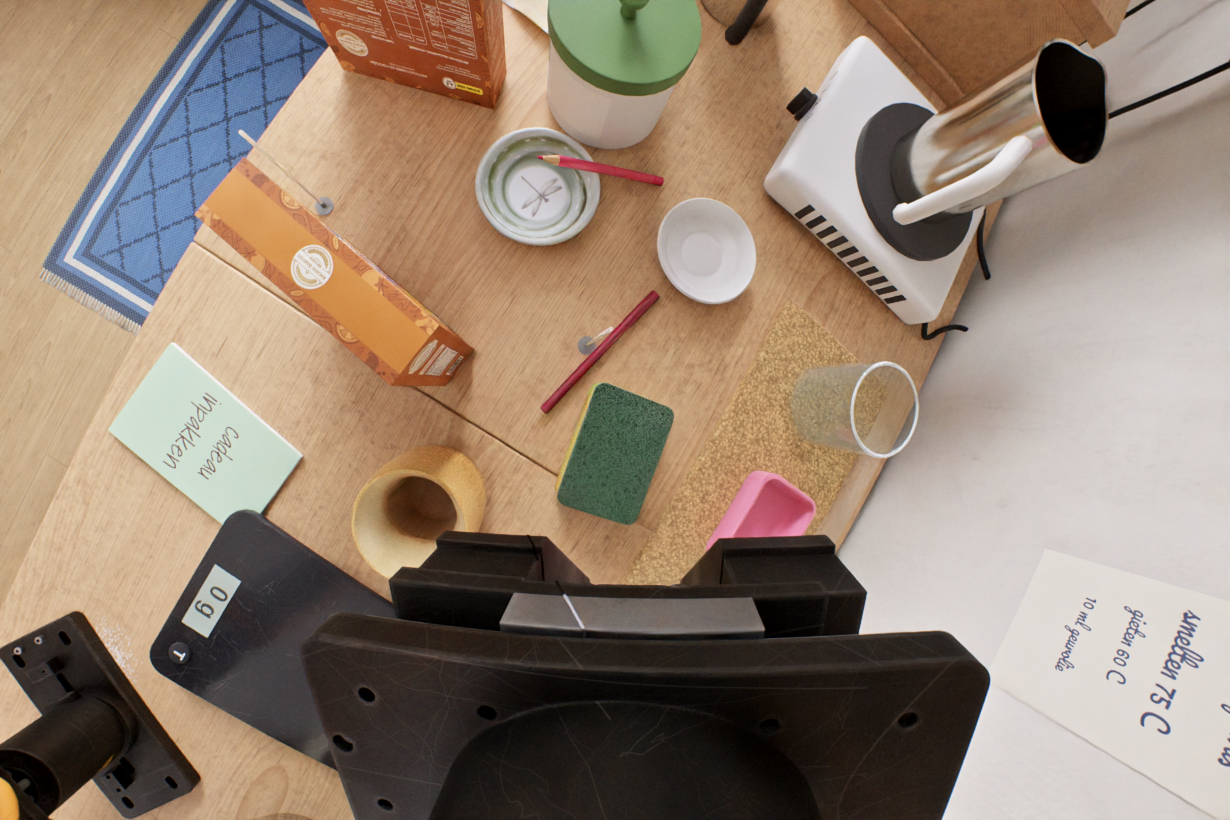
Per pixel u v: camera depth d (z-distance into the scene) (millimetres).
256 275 273
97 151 911
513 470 320
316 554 281
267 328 277
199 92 949
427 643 53
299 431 287
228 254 267
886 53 361
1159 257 254
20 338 905
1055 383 286
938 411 381
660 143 323
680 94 323
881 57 307
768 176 319
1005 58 314
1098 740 173
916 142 277
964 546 292
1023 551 252
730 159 336
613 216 321
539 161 298
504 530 322
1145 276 257
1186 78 287
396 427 301
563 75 248
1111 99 348
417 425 304
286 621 277
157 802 269
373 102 279
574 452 296
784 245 351
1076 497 238
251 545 269
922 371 392
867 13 347
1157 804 146
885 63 308
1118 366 250
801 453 355
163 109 934
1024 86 199
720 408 349
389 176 286
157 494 268
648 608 61
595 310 324
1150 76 319
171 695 277
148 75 921
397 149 285
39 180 886
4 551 928
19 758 204
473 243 302
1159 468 205
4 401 907
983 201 263
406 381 199
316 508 293
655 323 333
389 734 55
